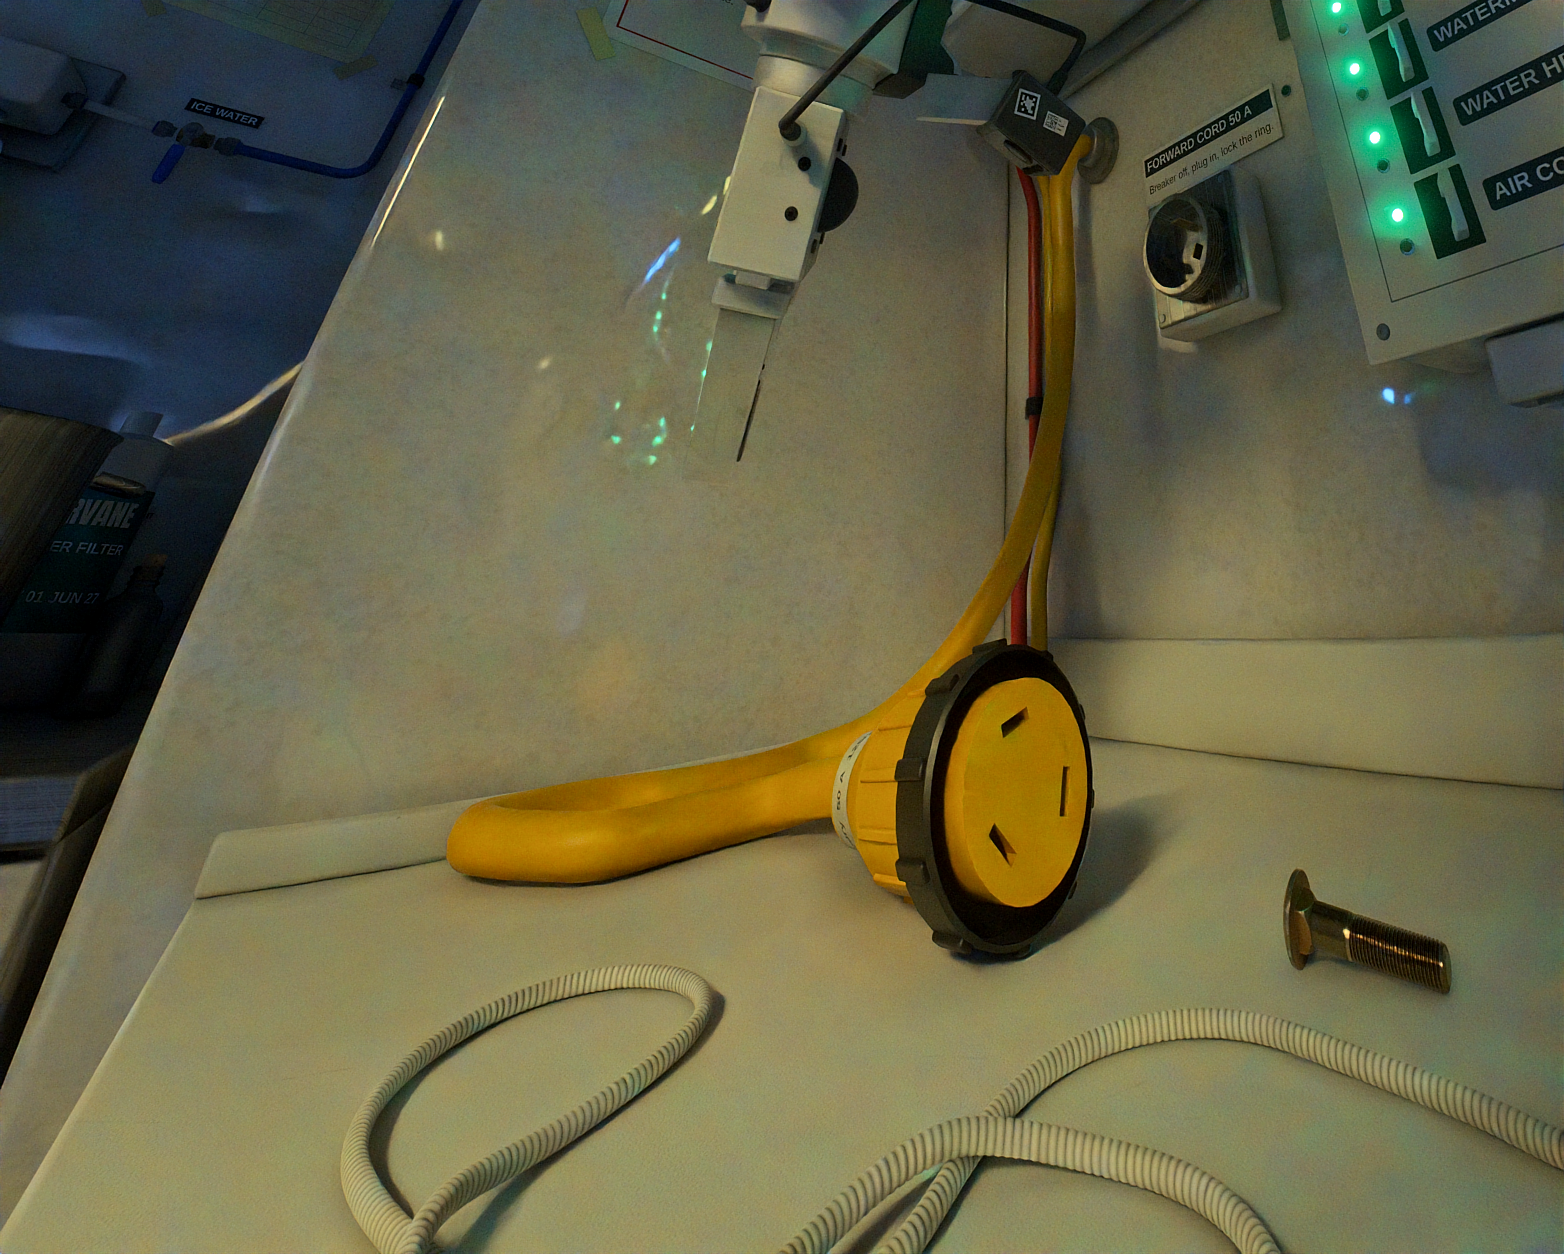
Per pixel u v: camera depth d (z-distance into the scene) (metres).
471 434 0.449
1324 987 0.204
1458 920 0.231
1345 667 0.420
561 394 0.493
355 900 0.288
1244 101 0.651
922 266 0.766
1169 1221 0.131
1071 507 0.655
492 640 0.415
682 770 0.406
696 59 0.673
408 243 0.464
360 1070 0.178
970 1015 0.207
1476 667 0.370
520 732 0.407
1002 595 0.534
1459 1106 0.147
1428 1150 0.141
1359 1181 0.136
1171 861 0.306
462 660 0.402
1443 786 0.356
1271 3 0.664
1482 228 0.335
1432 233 0.351
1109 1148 0.145
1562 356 0.296
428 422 0.435
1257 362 0.556
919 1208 0.131
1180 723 0.487
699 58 0.675
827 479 0.603
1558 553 0.372
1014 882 0.237
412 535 0.409
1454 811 0.322
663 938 0.261
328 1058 0.182
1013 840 0.244
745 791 0.369
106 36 0.760
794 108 0.276
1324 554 0.467
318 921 0.267
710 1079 0.181
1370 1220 0.126
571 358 0.507
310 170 0.826
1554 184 0.317
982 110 0.373
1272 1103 0.161
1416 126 0.377
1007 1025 0.201
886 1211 0.138
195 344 0.725
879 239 0.740
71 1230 0.119
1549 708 0.341
